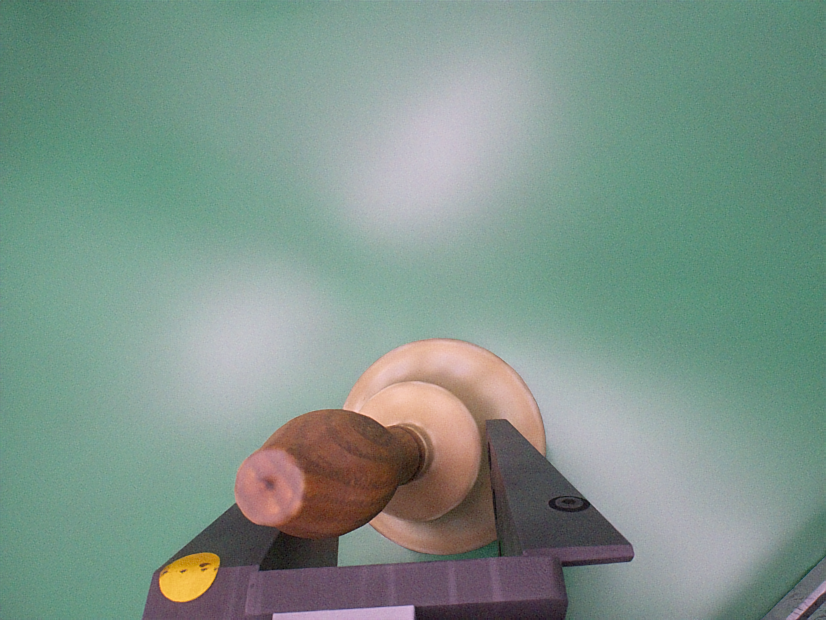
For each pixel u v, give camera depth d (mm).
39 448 298
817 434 241
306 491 111
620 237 266
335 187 293
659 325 258
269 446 115
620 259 265
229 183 303
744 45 270
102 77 326
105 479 289
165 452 286
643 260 263
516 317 268
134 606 277
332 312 283
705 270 258
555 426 258
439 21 297
